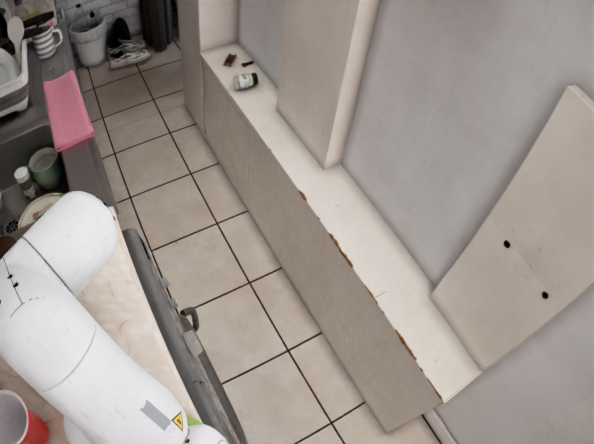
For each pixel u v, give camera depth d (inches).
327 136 54.01
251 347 65.77
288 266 71.08
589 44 21.51
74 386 10.31
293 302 70.96
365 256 51.05
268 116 63.81
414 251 50.82
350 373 63.19
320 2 43.67
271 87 68.10
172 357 30.82
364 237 52.63
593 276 26.25
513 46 27.83
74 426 12.11
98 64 105.31
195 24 69.98
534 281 32.52
